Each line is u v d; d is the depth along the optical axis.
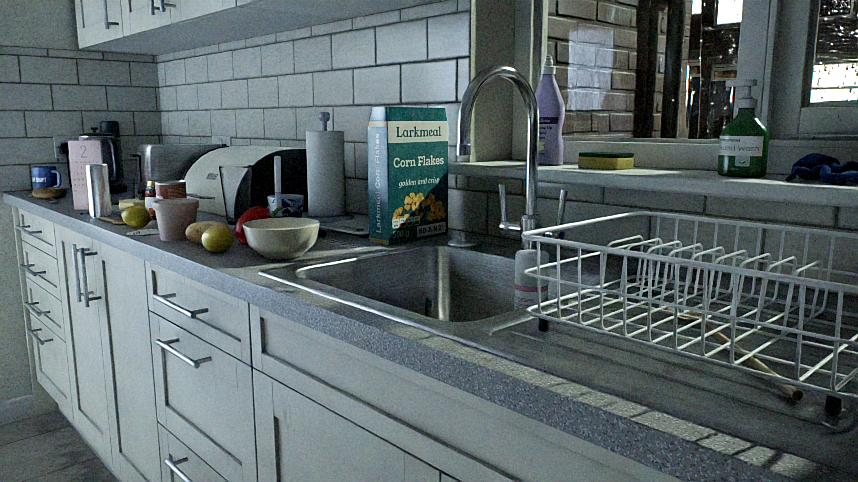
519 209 1.443
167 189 1.663
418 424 0.884
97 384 2.011
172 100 2.732
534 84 1.586
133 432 1.805
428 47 1.590
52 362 2.417
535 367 0.711
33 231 2.247
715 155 1.268
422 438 0.869
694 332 0.839
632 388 0.649
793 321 0.884
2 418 2.563
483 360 0.732
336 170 1.733
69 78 2.583
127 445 1.861
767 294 0.997
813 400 0.629
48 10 2.507
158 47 2.504
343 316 0.900
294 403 1.110
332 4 1.586
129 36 2.182
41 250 2.315
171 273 1.443
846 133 1.122
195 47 2.507
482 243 1.414
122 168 2.675
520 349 0.760
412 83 1.647
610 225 1.281
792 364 0.671
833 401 0.598
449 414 0.836
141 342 1.643
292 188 1.873
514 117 1.617
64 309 2.164
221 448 1.367
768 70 1.180
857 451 0.524
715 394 0.650
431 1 1.549
